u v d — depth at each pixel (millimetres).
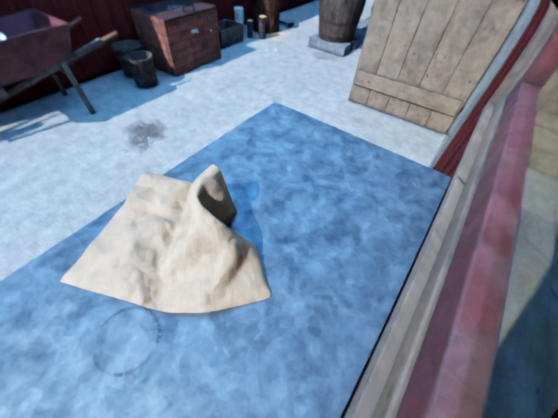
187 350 337
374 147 623
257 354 337
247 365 329
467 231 304
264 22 3481
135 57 2586
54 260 412
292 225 470
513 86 548
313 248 441
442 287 277
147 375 318
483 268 239
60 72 2488
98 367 322
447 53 1926
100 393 305
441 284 284
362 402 246
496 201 294
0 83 1804
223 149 600
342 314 373
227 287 373
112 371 320
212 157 581
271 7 3552
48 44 1865
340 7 2982
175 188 500
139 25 2684
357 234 462
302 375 323
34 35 1768
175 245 403
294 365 330
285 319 366
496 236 263
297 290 394
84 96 2216
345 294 392
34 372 316
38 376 314
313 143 624
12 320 353
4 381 308
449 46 1895
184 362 329
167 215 472
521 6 1561
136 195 494
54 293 379
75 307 367
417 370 218
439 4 1788
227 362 330
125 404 300
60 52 1957
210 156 583
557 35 434
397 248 445
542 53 463
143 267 397
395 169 575
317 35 3457
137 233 435
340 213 491
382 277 411
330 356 338
